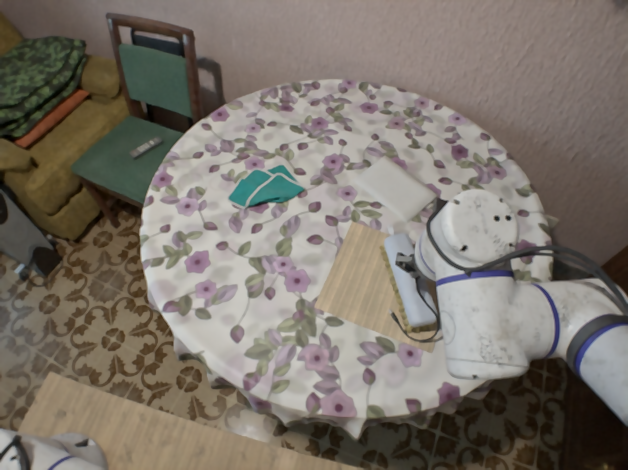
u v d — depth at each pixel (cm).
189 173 107.7
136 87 154.3
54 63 156.1
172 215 98.8
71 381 85.0
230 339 79.9
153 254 90.6
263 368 76.4
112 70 165.6
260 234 96.0
